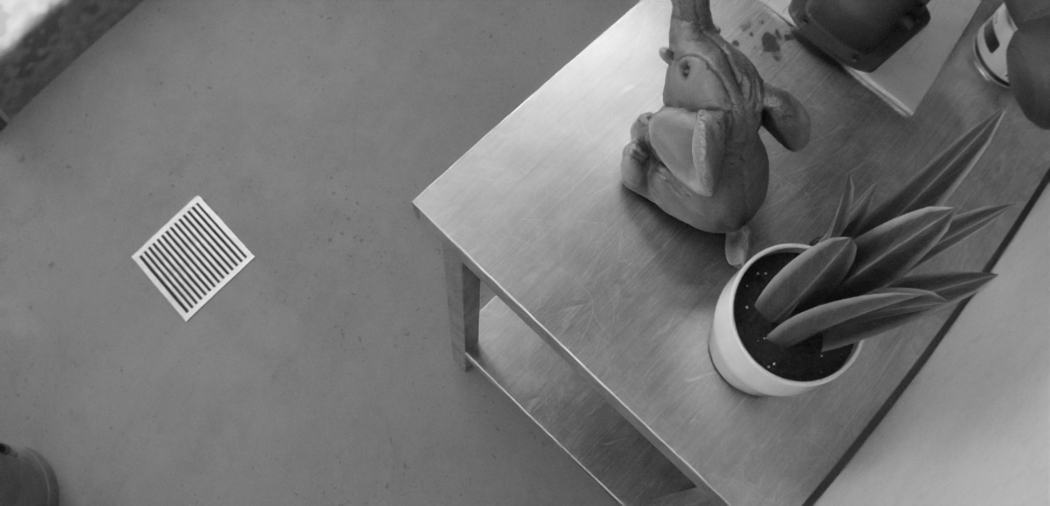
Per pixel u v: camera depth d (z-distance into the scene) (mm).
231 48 2037
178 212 1917
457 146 1998
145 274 1874
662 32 1128
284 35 2054
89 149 1946
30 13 1759
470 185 1054
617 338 1014
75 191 1916
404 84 2034
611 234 1048
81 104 1977
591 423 1646
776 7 1141
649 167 1024
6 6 1677
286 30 2058
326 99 2013
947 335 1040
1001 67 1116
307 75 2027
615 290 1029
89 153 1944
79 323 1833
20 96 1927
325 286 1892
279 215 1930
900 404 995
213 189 1937
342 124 1998
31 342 1813
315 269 1901
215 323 1855
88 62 2009
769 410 1001
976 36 1154
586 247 1041
